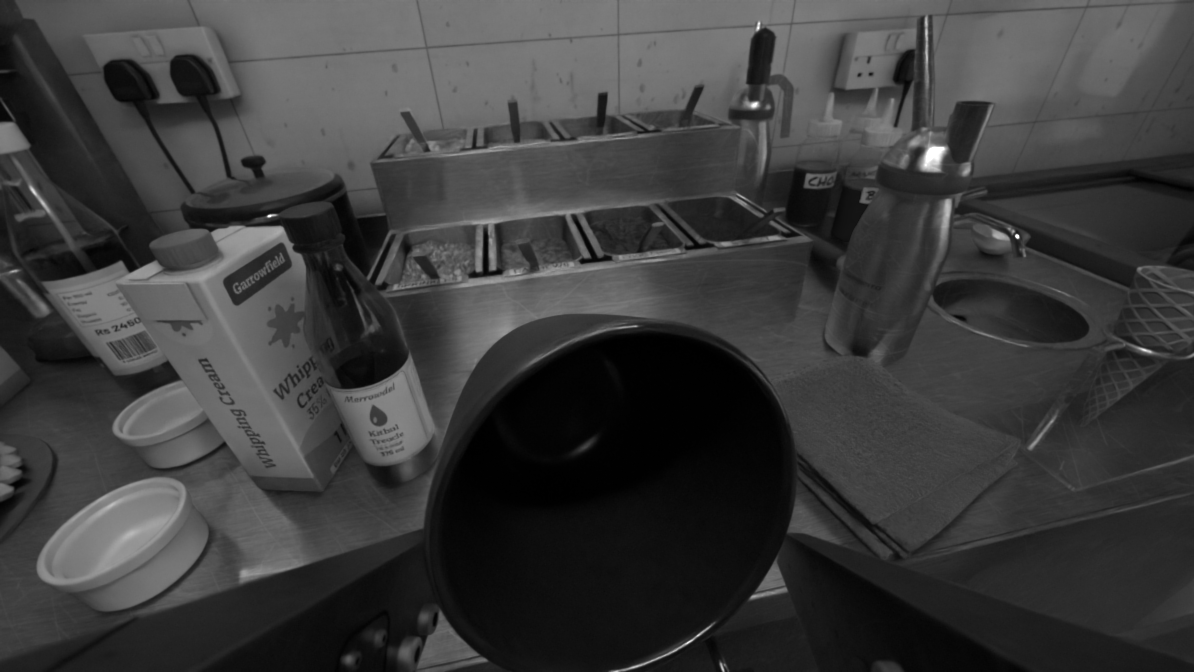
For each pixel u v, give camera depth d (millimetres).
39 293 648
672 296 496
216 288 276
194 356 299
